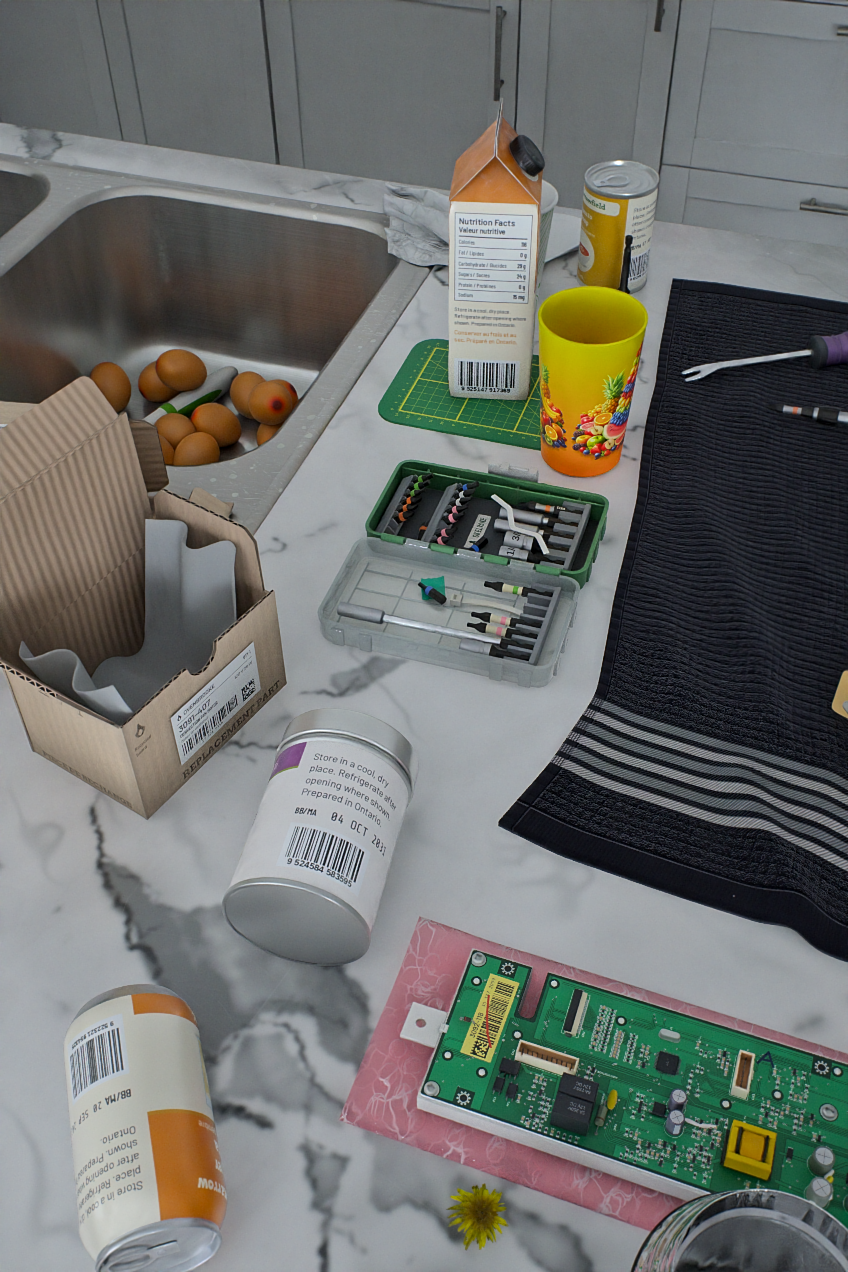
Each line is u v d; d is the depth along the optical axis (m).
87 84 2.821
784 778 0.782
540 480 0.999
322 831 0.663
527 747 0.806
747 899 0.719
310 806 0.673
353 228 1.309
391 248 1.258
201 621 0.813
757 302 1.175
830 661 0.852
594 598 0.903
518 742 0.809
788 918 0.706
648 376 1.100
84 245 1.362
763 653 0.847
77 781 0.791
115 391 1.381
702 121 2.434
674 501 0.971
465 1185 0.614
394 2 2.473
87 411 0.745
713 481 0.988
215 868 0.744
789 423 1.042
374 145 2.691
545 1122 0.612
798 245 1.258
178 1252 0.570
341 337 1.401
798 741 0.803
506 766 0.796
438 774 0.792
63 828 0.766
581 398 0.939
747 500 0.973
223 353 1.464
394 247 1.257
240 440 1.372
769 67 2.330
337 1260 0.590
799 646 0.862
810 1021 0.672
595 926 0.714
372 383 1.097
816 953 0.700
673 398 1.062
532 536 0.923
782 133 2.401
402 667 0.857
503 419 1.053
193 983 0.691
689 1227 0.465
